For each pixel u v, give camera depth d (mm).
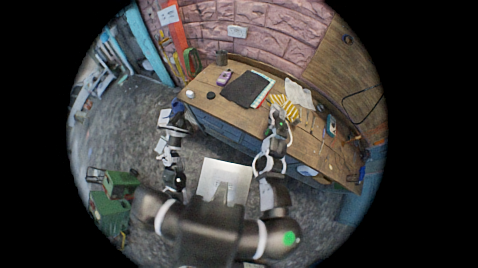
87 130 1547
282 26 353
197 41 746
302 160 469
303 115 572
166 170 345
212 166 855
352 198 656
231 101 604
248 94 591
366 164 631
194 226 100
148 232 819
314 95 611
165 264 525
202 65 1041
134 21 416
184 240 86
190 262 66
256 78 636
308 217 926
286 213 157
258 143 654
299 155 480
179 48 679
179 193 310
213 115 579
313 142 504
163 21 403
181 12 435
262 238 110
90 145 1330
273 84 641
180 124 387
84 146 1291
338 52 231
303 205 1026
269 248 91
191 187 1194
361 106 309
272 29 406
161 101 1714
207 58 918
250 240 109
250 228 133
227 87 616
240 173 831
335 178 402
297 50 440
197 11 421
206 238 90
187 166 1297
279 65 625
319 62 379
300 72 570
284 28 357
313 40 309
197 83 669
